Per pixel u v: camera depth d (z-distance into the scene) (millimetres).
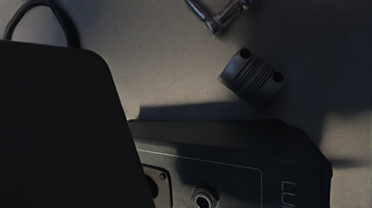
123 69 164
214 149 74
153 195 97
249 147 71
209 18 118
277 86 102
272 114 134
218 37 124
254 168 66
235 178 70
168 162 86
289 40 123
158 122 135
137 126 126
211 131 99
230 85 115
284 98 130
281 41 125
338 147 126
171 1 142
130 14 153
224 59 138
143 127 121
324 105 124
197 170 79
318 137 128
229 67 108
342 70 118
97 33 165
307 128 129
